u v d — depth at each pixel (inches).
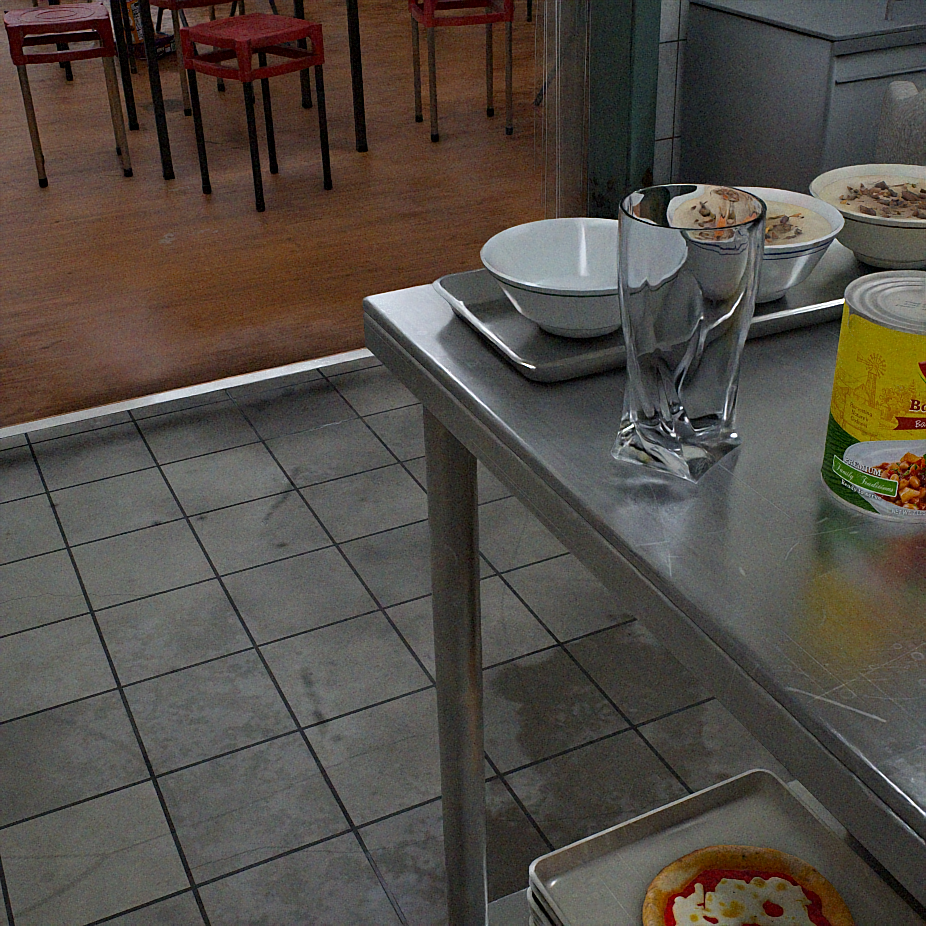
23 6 255.13
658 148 105.99
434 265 125.37
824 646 21.28
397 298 34.86
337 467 91.32
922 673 20.61
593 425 28.23
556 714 67.84
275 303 118.06
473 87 187.37
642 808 61.79
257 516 85.88
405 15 236.36
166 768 65.08
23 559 82.11
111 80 147.68
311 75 196.73
